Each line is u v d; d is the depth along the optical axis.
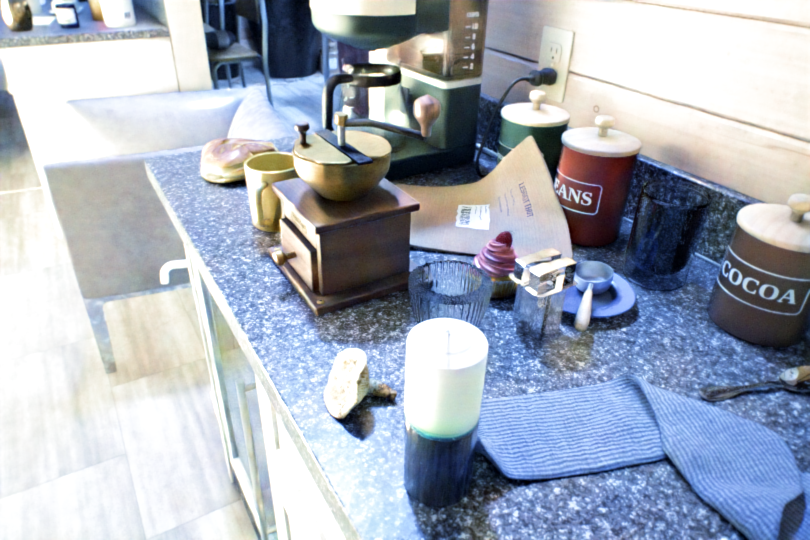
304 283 0.711
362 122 0.650
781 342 0.637
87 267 1.702
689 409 0.531
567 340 0.645
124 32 2.242
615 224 0.822
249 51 2.709
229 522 1.455
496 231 0.856
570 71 0.966
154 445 1.659
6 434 1.682
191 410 1.779
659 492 0.476
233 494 1.525
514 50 1.064
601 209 0.800
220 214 0.895
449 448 0.425
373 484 0.476
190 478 1.565
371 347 0.627
